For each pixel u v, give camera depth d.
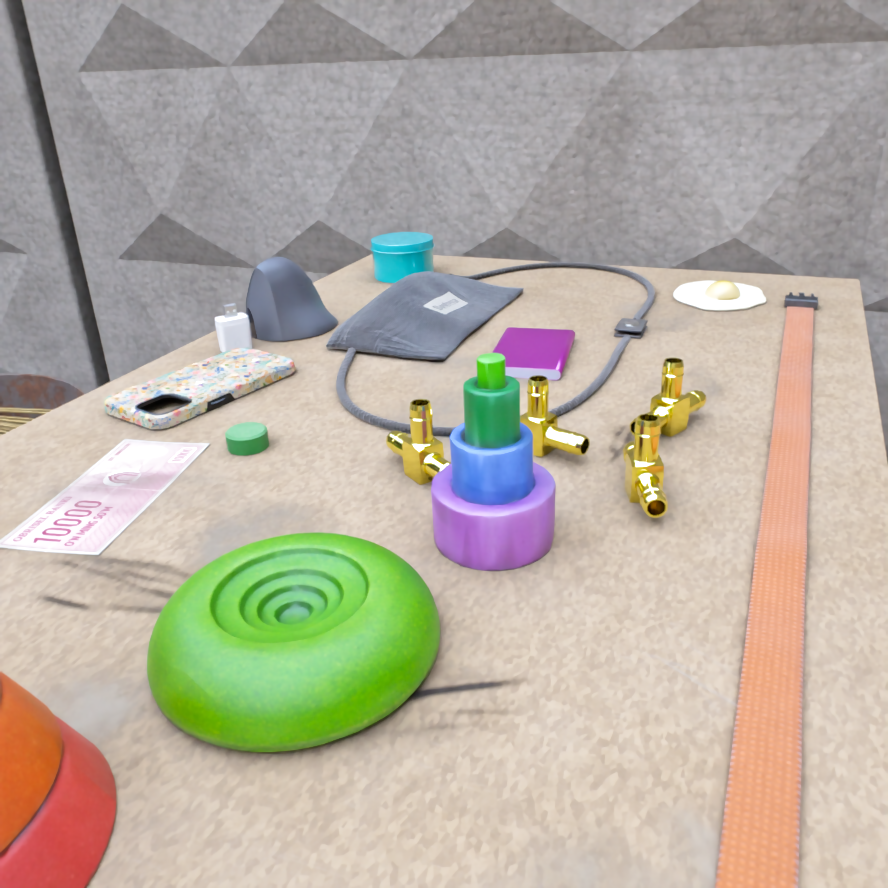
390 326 0.769
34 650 0.393
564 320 0.832
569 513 0.489
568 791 0.307
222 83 1.215
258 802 0.308
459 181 1.122
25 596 0.434
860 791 0.302
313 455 0.573
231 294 1.367
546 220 1.092
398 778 0.316
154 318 1.444
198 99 1.238
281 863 0.284
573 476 0.531
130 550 0.471
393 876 0.278
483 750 0.326
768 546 0.439
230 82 1.213
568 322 0.826
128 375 0.735
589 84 1.017
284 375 0.711
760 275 0.960
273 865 0.284
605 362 0.718
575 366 0.712
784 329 0.773
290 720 0.321
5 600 0.431
